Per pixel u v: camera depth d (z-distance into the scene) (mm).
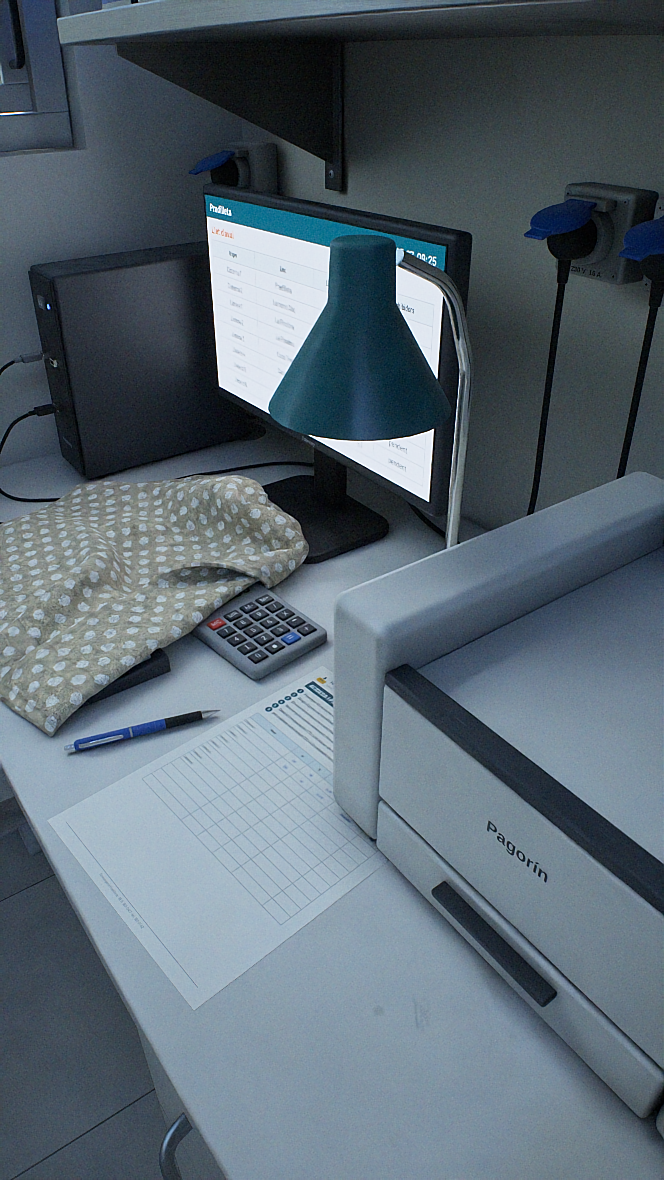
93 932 556
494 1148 439
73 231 1119
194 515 1016
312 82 970
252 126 1170
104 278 1030
